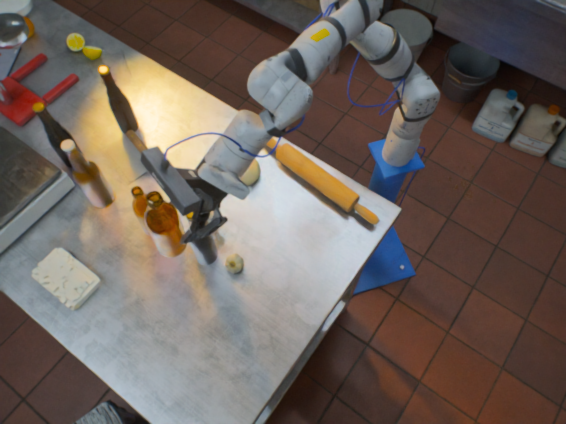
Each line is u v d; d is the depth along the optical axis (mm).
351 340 2010
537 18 1783
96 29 1614
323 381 1932
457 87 2521
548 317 2058
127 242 1239
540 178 2394
